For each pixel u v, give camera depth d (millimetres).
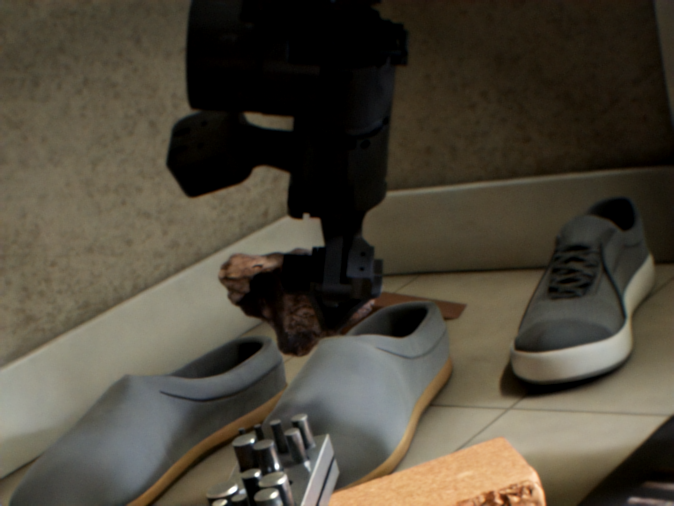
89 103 1238
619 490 833
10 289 1194
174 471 1059
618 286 1066
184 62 1316
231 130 784
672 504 794
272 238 1408
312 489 668
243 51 718
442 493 669
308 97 728
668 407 929
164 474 1049
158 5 1286
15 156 1185
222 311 1366
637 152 1191
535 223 1284
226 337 1373
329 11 742
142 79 1280
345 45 725
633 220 1161
